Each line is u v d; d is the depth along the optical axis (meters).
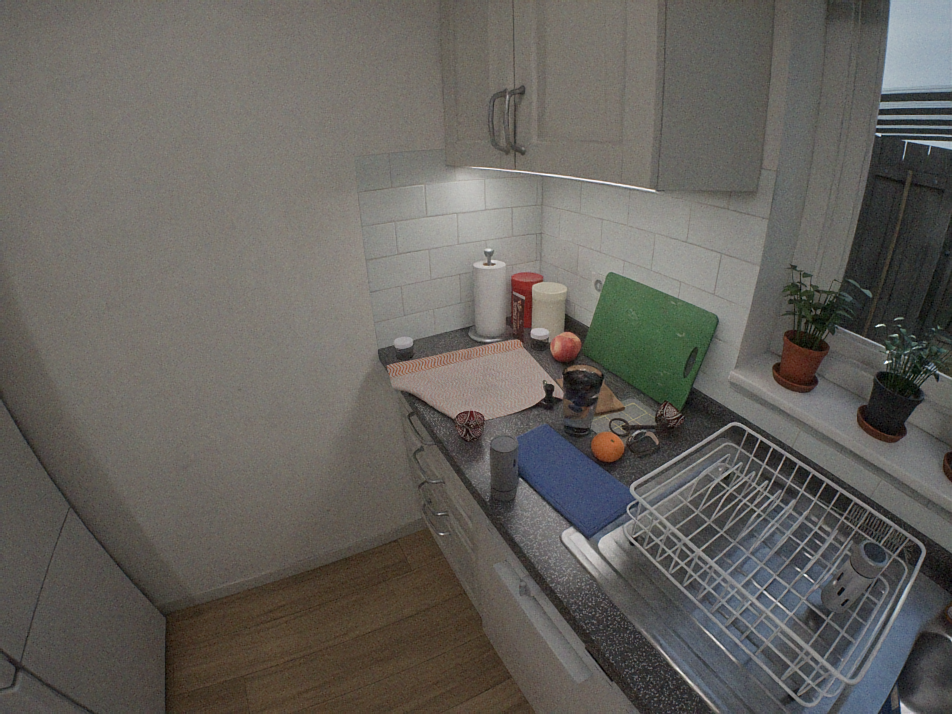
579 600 0.575
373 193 1.104
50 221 0.704
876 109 0.582
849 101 0.611
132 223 0.818
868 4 0.500
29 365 0.786
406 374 1.174
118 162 0.743
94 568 0.932
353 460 1.454
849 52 0.563
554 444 0.897
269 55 0.812
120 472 1.031
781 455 0.793
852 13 0.523
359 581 1.530
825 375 0.827
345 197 1.071
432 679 1.187
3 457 0.686
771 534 0.643
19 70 0.529
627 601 0.563
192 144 0.818
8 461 0.702
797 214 0.772
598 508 0.728
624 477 0.803
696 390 0.993
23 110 0.571
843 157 0.668
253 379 1.154
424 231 1.228
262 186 0.951
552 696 0.825
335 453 1.405
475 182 1.235
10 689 0.459
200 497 1.207
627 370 1.108
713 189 0.646
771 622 0.498
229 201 0.924
